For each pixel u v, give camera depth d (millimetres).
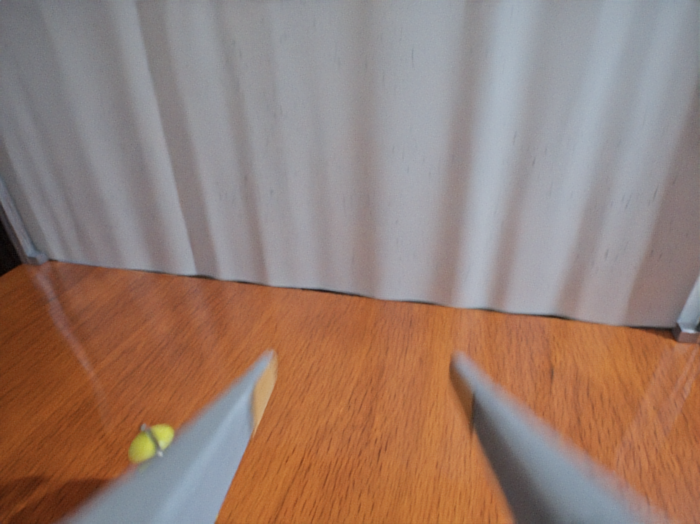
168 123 825
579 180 685
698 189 643
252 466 576
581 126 642
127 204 956
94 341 817
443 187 748
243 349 781
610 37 575
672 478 530
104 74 802
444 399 662
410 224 799
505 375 699
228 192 867
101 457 595
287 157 793
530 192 713
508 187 721
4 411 672
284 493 541
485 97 651
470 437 601
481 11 596
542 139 666
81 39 776
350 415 644
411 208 781
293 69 708
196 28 711
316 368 732
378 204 790
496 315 835
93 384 718
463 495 529
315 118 743
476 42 617
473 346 762
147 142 852
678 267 713
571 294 793
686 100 586
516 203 730
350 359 748
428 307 867
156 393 696
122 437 624
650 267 723
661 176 644
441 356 744
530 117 656
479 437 125
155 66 770
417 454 582
